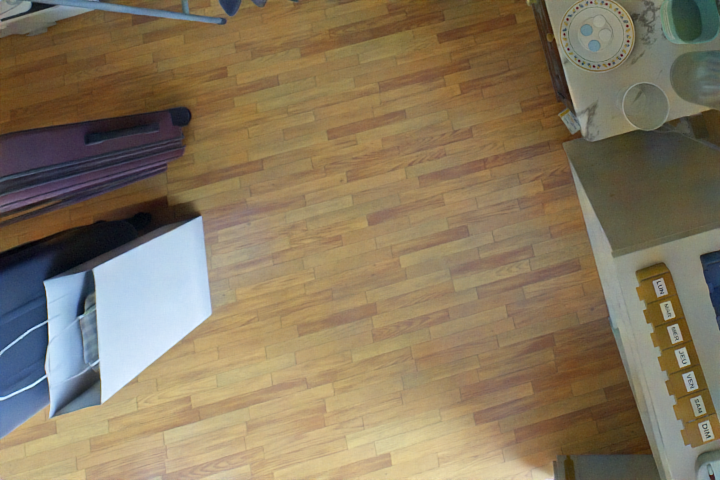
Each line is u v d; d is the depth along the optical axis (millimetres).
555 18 735
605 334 1271
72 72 1411
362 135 1373
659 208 694
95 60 1418
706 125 1014
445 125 1378
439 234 1321
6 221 1015
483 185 1346
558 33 712
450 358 1261
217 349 1267
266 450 1222
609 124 704
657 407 546
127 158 1123
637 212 701
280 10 1445
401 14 1442
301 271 1304
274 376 1255
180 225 1267
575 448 1221
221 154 1364
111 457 1220
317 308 1286
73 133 1011
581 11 725
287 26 1436
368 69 1410
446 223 1326
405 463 1215
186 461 1218
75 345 1024
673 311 542
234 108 1389
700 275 573
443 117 1382
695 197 700
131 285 1074
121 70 1412
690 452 537
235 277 1301
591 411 1237
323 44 1425
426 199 1339
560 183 1346
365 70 1409
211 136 1374
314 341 1270
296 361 1261
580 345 1266
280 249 1315
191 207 1337
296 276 1301
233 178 1351
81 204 1339
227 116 1385
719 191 699
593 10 727
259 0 1427
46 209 1020
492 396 1244
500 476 1209
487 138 1370
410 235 1321
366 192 1343
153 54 1421
